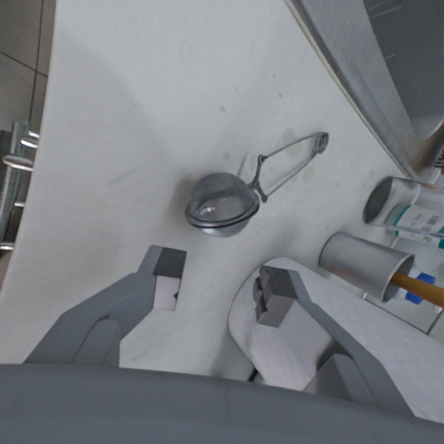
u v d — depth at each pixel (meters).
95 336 0.051
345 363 0.059
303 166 0.209
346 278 0.298
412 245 0.473
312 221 0.273
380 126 0.268
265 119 0.172
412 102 0.398
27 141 0.316
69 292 0.135
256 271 0.238
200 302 0.207
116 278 0.148
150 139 0.129
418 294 0.259
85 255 0.132
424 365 0.151
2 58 0.695
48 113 0.102
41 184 0.109
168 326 0.193
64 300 0.135
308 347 0.073
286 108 0.181
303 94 0.186
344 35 0.185
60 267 0.127
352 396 0.053
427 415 0.135
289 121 0.188
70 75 0.102
